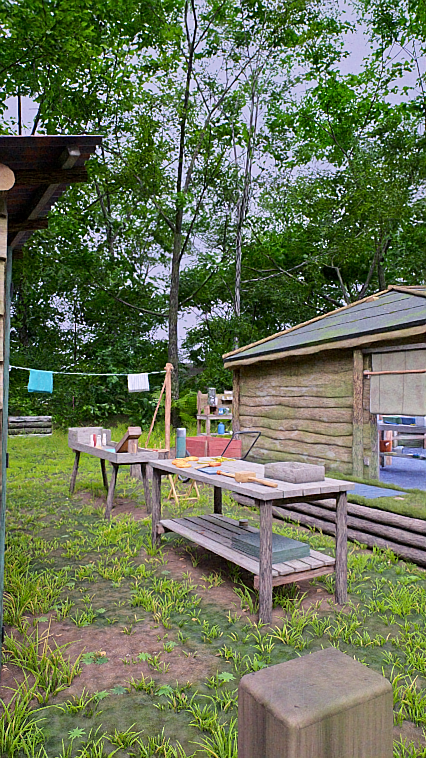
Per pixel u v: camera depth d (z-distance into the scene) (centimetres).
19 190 234.0
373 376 695.0
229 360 969.9
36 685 211.8
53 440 1298.3
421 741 188.0
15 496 611.8
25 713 201.8
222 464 397.3
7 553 402.8
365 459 707.3
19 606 304.2
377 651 254.5
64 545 425.5
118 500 616.7
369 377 709.2
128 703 209.4
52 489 676.7
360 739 17.6
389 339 660.3
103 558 395.9
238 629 277.2
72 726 194.3
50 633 270.3
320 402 792.8
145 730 192.6
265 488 294.1
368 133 3907.5
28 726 189.6
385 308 818.0
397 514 413.6
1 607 203.1
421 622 288.4
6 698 211.8
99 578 352.6
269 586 282.5
